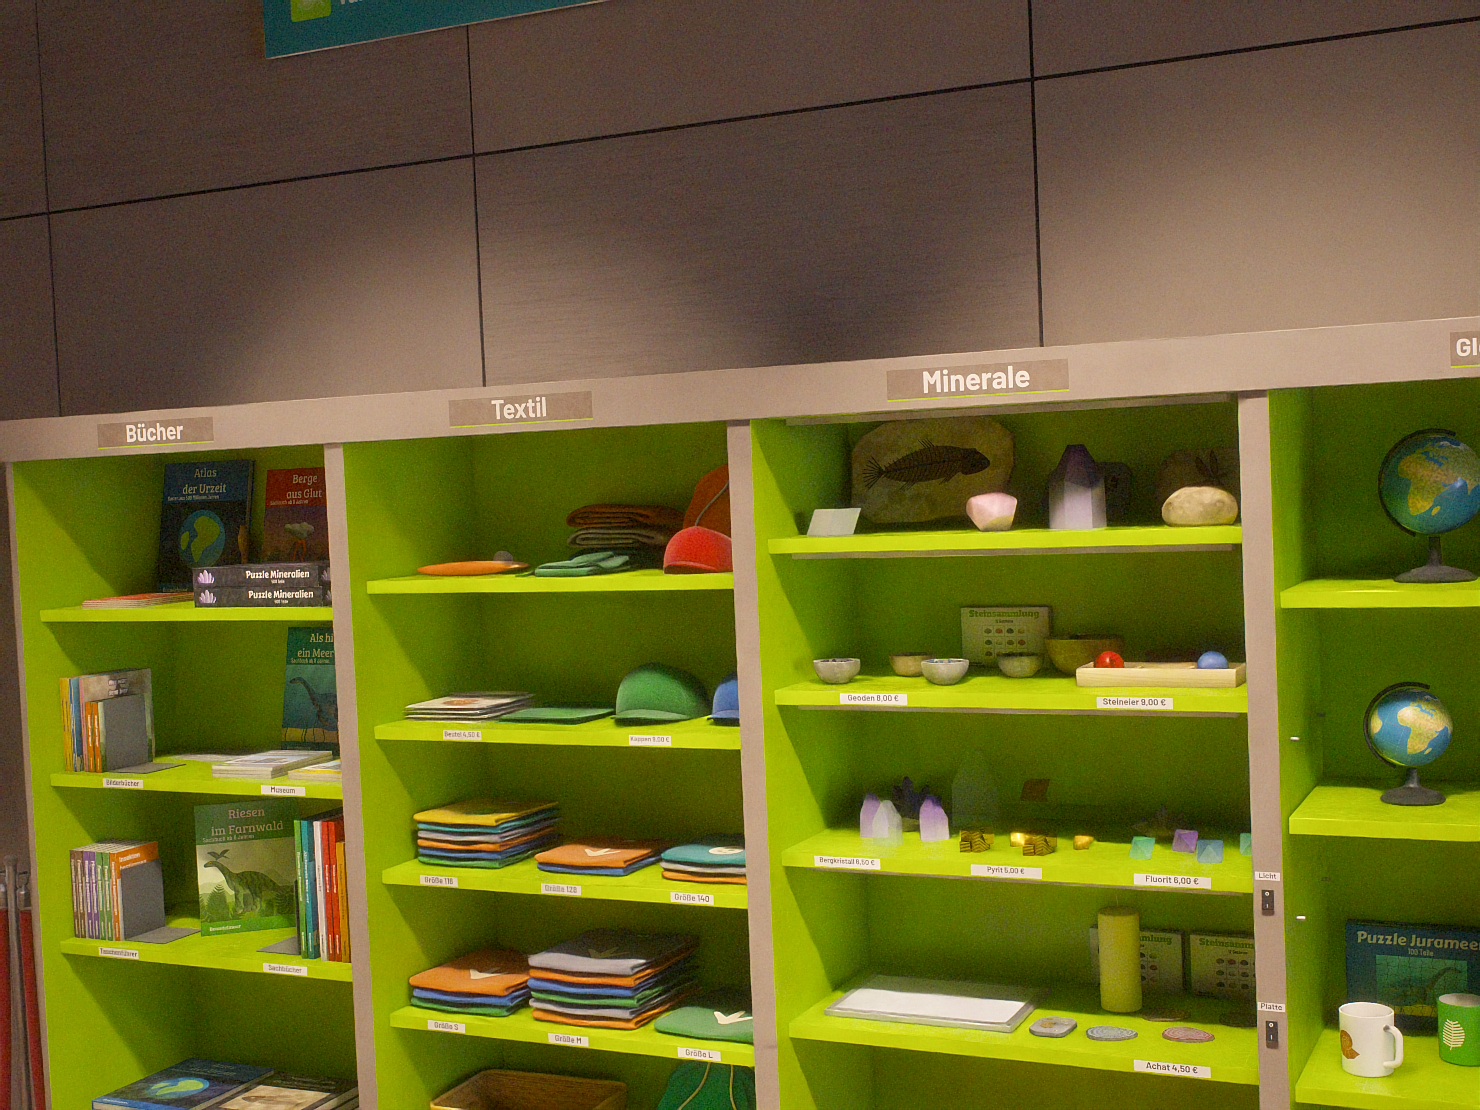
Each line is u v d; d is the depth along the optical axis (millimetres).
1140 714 2911
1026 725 3364
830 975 3351
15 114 4365
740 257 3570
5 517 4459
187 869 4258
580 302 3731
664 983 3481
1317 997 3033
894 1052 3517
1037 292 3320
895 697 3057
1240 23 3138
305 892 3671
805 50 3485
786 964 3177
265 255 4069
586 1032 3375
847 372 2993
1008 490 3351
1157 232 3220
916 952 3485
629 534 3542
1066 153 3281
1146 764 3272
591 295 3719
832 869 3159
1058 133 3285
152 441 3640
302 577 3598
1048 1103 3390
